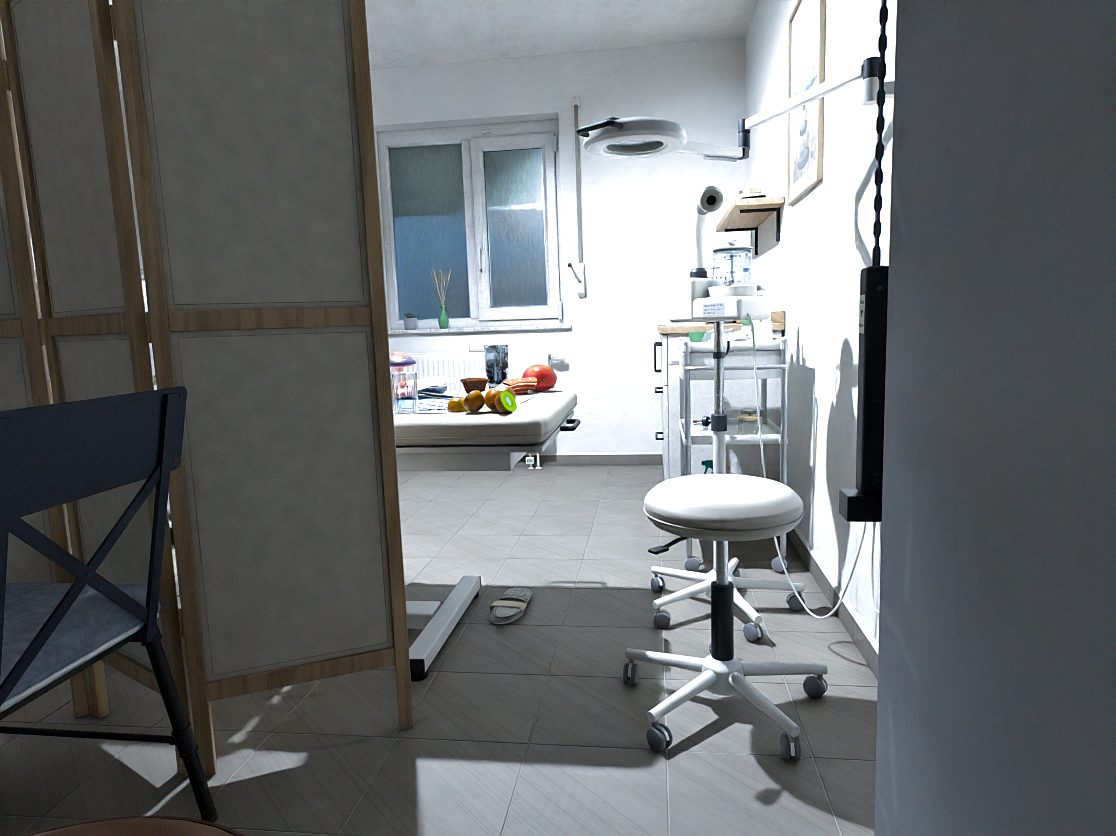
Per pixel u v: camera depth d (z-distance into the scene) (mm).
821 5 2189
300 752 1536
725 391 3021
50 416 959
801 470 2665
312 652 1521
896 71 822
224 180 1362
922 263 755
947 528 702
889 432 865
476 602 2328
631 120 1459
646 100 4148
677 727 1580
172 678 1309
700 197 1625
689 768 1435
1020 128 555
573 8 3587
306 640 1514
